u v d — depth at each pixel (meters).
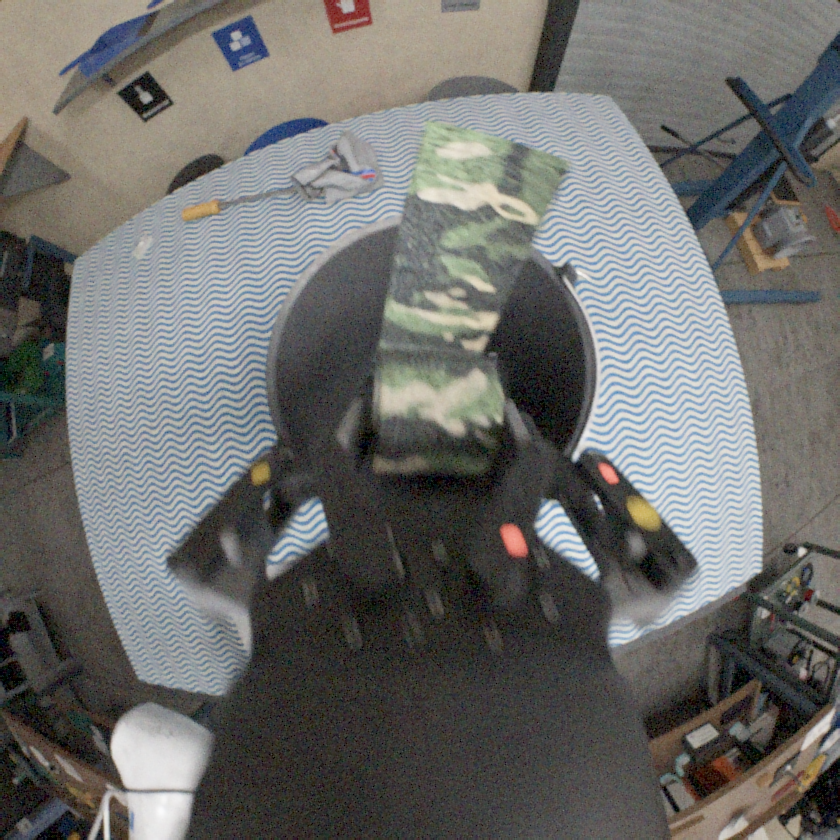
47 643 1.386
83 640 1.534
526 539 0.067
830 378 1.282
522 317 0.378
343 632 0.057
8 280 0.623
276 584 0.066
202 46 0.550
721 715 0.846
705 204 0.892
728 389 0.508
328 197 0.552
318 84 0.892
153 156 0.888
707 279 0.519
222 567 0.076
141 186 0.995
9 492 1.648
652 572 0.067
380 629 0.058
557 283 0.275
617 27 0.638
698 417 0.511
